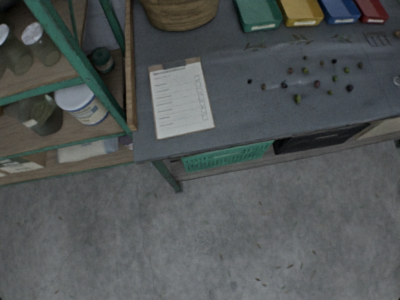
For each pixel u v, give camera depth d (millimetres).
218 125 717
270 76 771
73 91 891
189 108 735
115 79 1127
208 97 747
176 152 692
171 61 806
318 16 834
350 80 760
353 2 831
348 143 1358
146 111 742
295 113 722
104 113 1026
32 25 560
